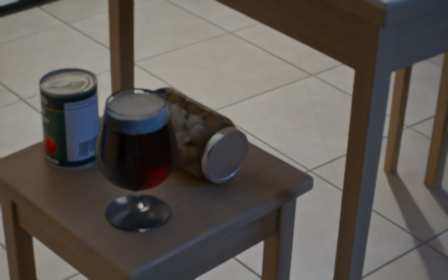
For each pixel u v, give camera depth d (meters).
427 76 2.527
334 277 1.243
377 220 1.970
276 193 1.206
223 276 1.802
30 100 2.331
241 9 1.196
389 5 0.954
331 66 2.544
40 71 2.461
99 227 1.133
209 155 1.161
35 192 1.187
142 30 2.687
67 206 1.165
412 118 2.331
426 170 2.068
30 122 2.242
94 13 2.778
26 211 1.186
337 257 1.223
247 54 2.581
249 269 1.826
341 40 1.080
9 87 2.384
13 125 2.229
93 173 1.227
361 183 1.137
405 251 1.888
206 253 1.186
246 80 2.455
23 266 1.313
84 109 1.187
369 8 0.967
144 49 2.585
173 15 2.781
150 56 2.550
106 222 1.141
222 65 2.520
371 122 1.091
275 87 2.430
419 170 2.136
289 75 2.489
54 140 1.208
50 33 2.656
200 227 1.141
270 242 1.292
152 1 2.864
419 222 1.972
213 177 1.184
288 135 2.235
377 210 2.000
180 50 2.586
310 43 1.122
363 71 1.063
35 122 2.243
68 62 2.507
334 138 2.233
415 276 1.825
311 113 2.326
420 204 2.026
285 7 1.132
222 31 2.700
